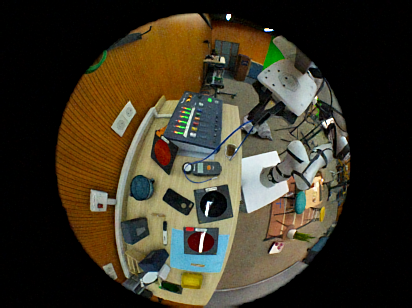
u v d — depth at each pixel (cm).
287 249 75.0
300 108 7.2
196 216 37.2
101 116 18.6
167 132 39.1
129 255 20.3
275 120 179.7
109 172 28.2
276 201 116.9
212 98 53.9
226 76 260.1
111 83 15.8
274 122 176.7
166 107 60.4
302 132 176.1
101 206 18.6
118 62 11.4
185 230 34.3
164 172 43.9
